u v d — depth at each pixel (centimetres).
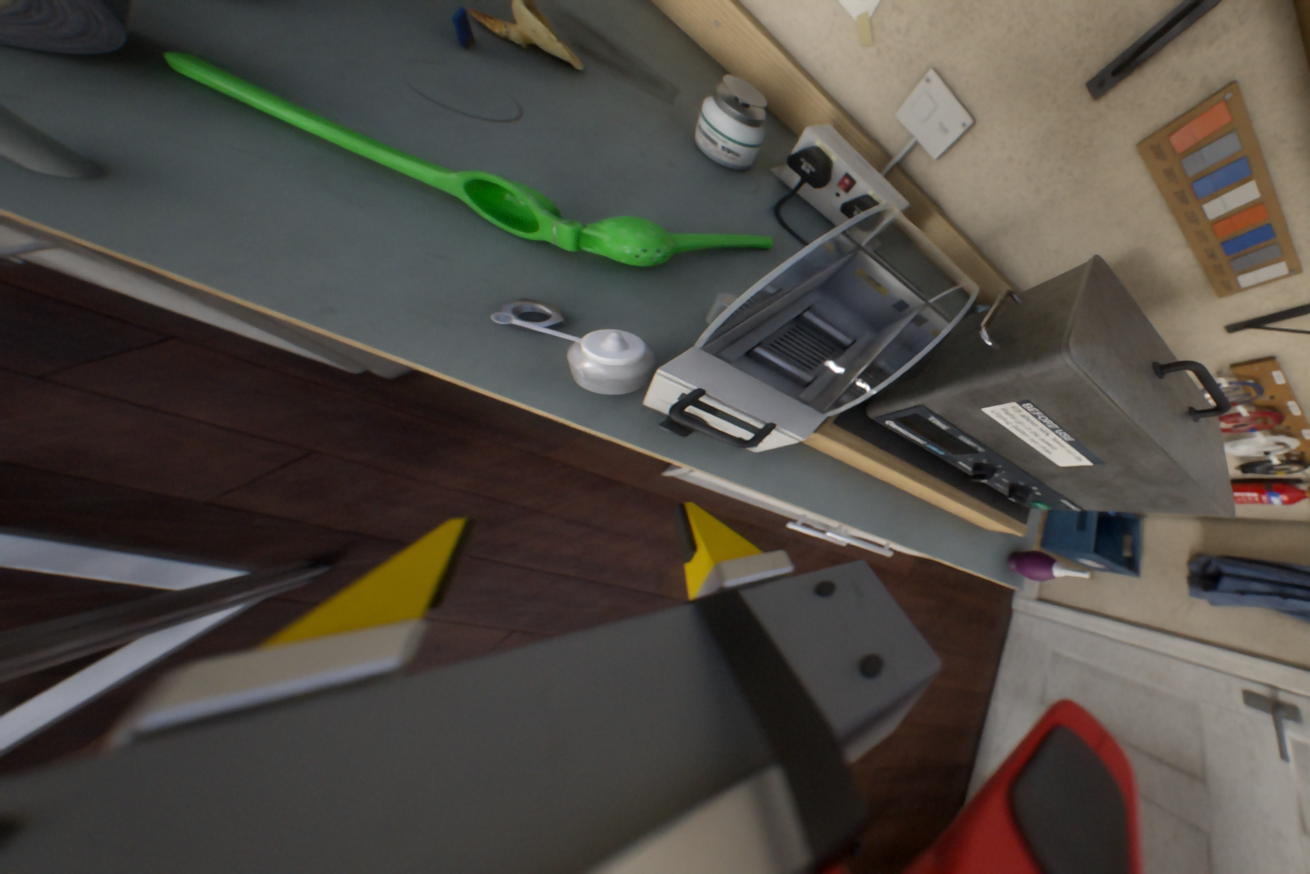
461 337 26.5
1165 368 30.3
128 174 20.1
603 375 25.7
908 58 44.9
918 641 10.4
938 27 41.7
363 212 25.2
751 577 10.8
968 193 57.7
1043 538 136.9
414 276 25.8
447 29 31.3
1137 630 131.9
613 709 6.5
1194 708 109.9
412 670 65.0
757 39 46.0
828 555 120.5
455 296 26.9
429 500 71.7
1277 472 96.4
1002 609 165.5
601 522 86.9
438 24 31.0
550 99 34.9
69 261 40.1
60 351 54.1
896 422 36.8
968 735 134.7
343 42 27.0
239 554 58.2
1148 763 106.3
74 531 51.2
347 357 61.1
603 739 6.0
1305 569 106.9
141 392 57.0
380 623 6.8
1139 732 112.6
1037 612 160.1
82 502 52.1
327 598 61.9
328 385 68.1
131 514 53.9
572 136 35.2
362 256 24.6
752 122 40.4
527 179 31.8
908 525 47.4
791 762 5.7
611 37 40.7
